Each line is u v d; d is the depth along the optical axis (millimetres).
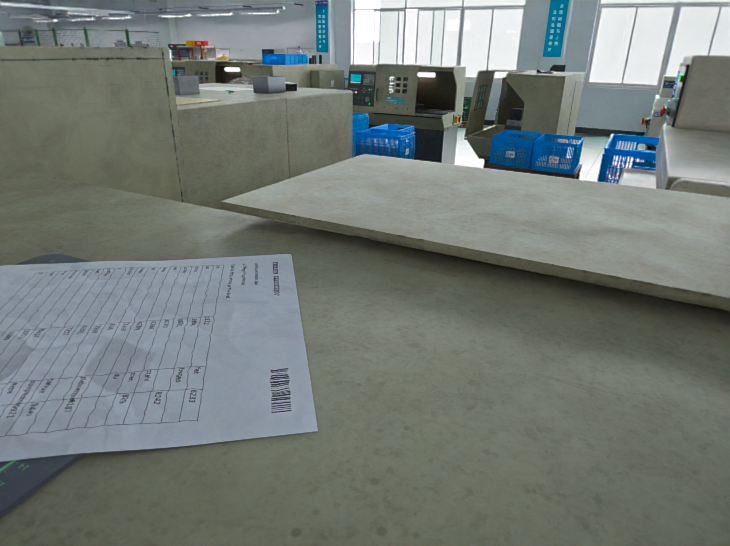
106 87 875
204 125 1713
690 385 257
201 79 8204
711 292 313
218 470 200
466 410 237
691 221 450
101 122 881
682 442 218
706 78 1377
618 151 2063
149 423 222
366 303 336
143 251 417
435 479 198
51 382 246
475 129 5339
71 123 834
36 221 485
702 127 1421
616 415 235
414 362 273
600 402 243
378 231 412
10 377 249
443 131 6976
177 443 213
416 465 205
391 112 7013
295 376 259
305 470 201
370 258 410
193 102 1784
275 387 250
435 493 192
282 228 476
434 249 393
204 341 284
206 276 369
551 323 315
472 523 179
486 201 500
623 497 191
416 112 7197
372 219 440
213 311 316
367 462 206
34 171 798
